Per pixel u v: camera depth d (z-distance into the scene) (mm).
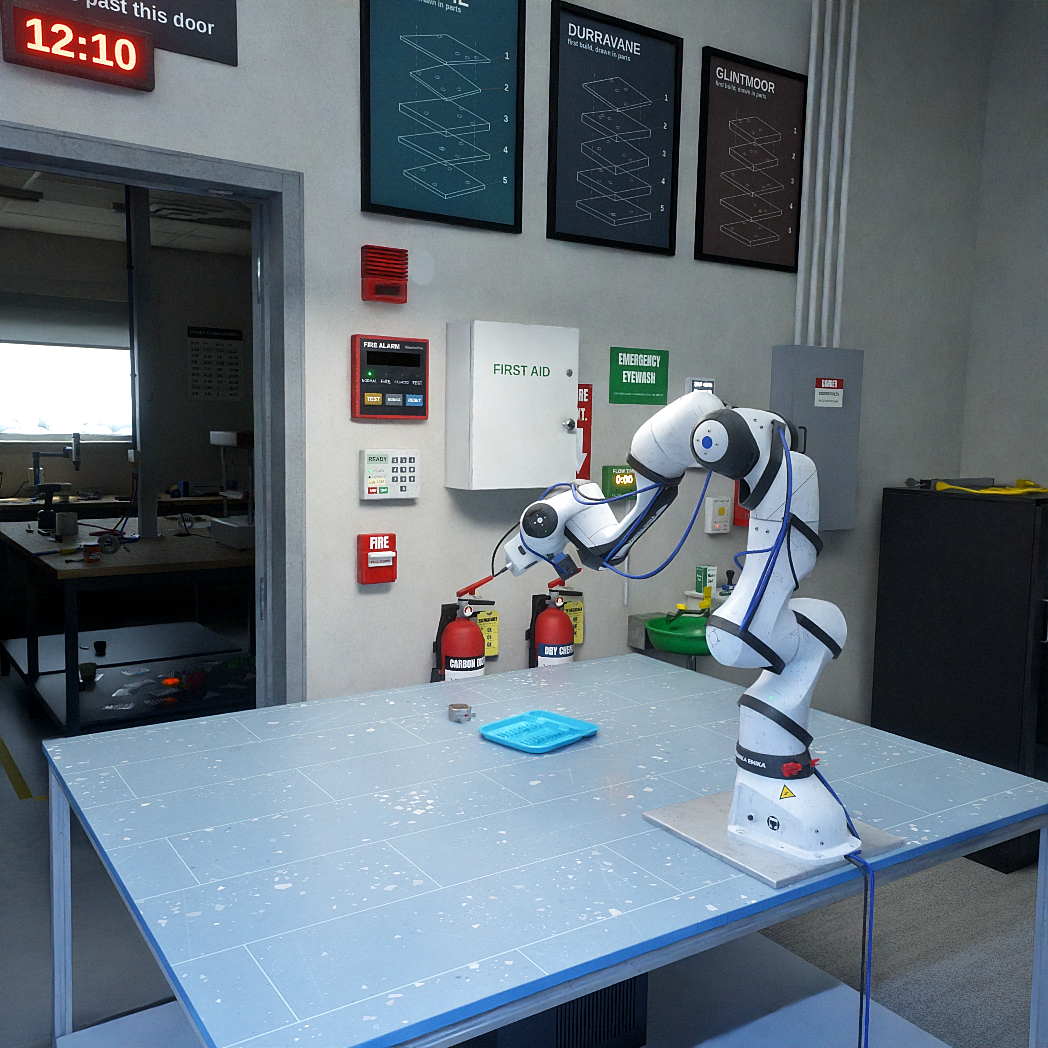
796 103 3491
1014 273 4045
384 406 2685
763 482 1609
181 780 1910
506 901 1451
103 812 1755
